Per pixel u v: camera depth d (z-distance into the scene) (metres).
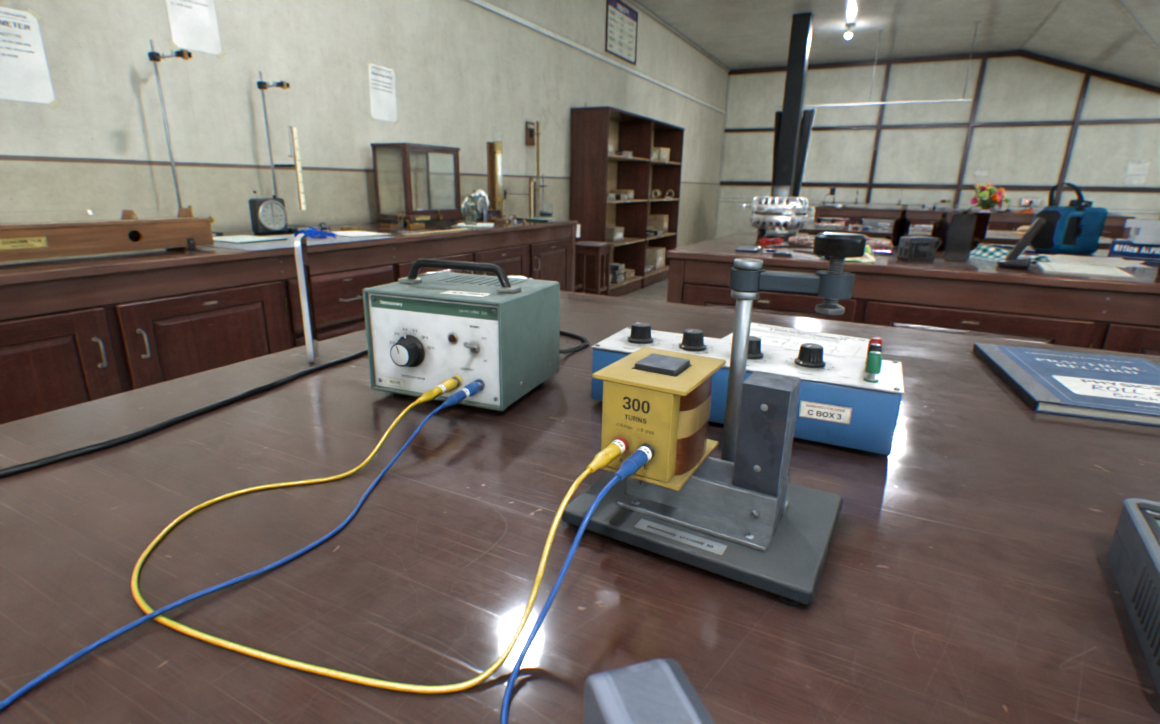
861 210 8.810
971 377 0.779
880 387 0.524
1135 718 0.276
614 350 0.628
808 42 6.669
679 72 7.804
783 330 1.005
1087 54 7.286
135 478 0.478
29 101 2.100
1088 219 2.356
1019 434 0.598
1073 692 0.290
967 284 1.844
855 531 0.423
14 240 1.649
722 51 8.502
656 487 0.416
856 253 0.386
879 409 0.525
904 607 0.347
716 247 2.393
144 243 1.938
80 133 2.244
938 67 8.530
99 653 0.302
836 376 0.552
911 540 0.413
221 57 2.656
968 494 0.478
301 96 3.032
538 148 4.908
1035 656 0.312
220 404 0.627
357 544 0.397
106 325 1.722
